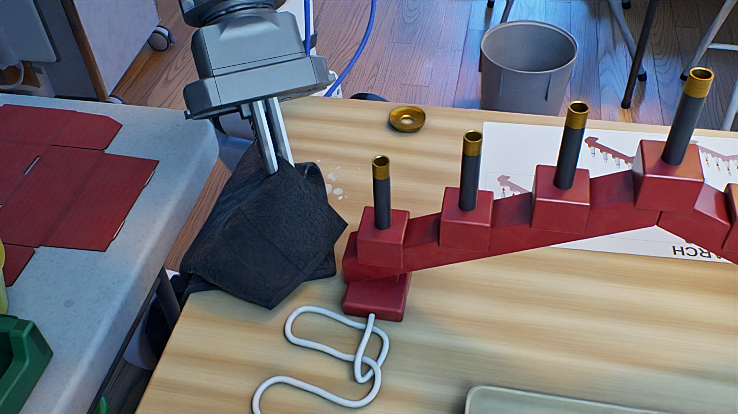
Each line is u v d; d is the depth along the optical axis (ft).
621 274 1.914
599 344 1.762
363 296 1.831
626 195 1.510
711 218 1.480
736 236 1.493
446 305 1.865
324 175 2.240
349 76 7.151
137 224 2.394
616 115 6.542
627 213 1.516
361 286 1.854
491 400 1.639
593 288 1.884
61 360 2.024
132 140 2.712
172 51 7.610
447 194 1.689
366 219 1.778
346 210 2.126
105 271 2.253
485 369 1.725
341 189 2.192
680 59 7.127
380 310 1.805
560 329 1.797
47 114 2.840
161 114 2.820
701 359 1.720
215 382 1.730
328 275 1.931
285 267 1.873
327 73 1.940
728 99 6.642
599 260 1.951
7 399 1.841
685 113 1.353
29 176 2.580
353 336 1.808
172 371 1.757
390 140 2.347
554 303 1.855
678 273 1.908
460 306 1.860
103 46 6.411
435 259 1.743
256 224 1.866
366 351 1.775
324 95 3.302
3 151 2.687
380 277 1.846
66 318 2.128
